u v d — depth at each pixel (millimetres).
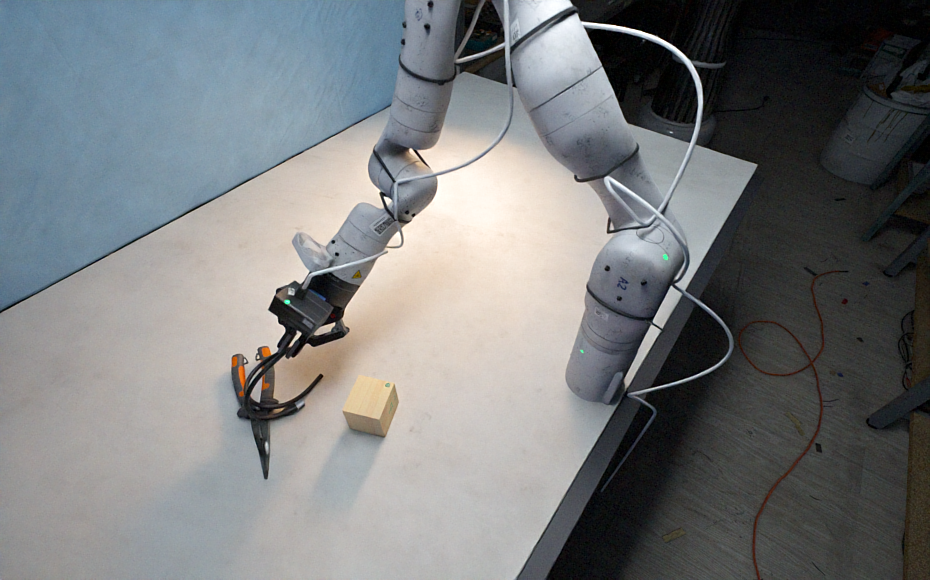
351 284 653
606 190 536
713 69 2395
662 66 3795
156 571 576
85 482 651
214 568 578
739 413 1665
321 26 1131
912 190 2064
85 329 837
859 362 1815
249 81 1049
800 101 3369
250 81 1051
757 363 1812
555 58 445
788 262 2205
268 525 613
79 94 813
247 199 1107
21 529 609
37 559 585
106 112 857
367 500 634
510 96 488
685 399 1703
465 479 654
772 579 1312
